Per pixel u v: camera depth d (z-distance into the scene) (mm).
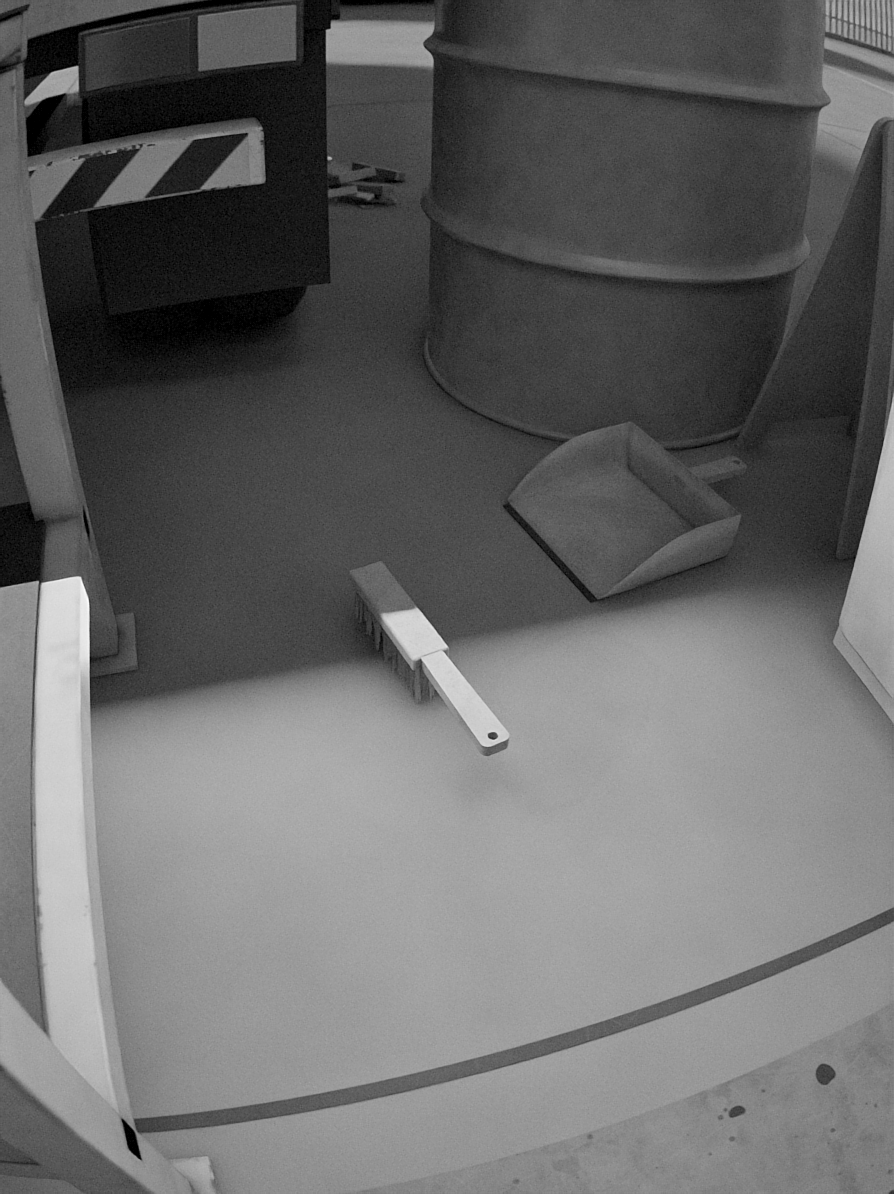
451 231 1293
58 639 756
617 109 1053
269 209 1235
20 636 751
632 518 1240
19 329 746
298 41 970
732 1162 605
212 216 1216
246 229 1244
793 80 1049
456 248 1328
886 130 927
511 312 1303
